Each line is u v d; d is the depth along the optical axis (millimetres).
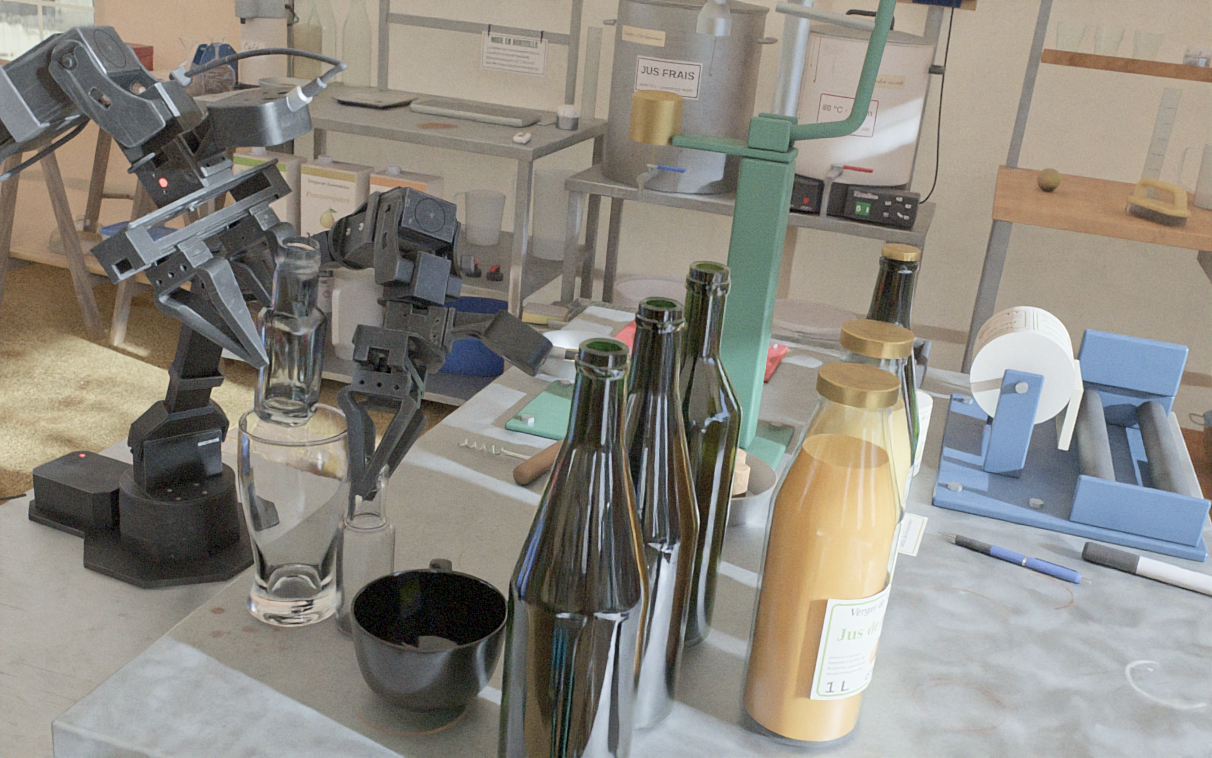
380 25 3578
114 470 1442
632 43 3051
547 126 3308
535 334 889
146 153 757
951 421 1435
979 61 3291
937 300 3532
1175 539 1176
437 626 891
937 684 931
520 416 1332
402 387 854
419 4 3718
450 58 3744
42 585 1293
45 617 1238
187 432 1335
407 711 838
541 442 1293
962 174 3398
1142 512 1177
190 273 744
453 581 885
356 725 818
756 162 1198
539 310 3062
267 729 805
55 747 799
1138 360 1434
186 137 744
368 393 853
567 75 3457
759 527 1153
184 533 1340
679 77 3015
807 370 1596
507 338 887
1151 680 965
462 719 835
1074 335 3444
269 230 800
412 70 3795
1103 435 1326
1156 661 993
